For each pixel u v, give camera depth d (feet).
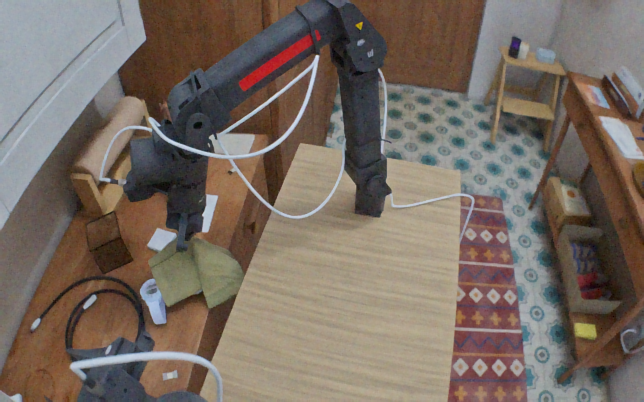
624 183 3.524
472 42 8.222
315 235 2.655
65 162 2.719
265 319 2.257
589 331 4.470
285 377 2.033
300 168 3.062
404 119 8.391
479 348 5.112
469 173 7.360
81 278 2.495
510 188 7.124
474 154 7.718
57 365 2.050
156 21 2.892
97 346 2.175
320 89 5.976
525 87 8.174
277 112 3.413
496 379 4.798
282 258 2.535
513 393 4.642
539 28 7.445
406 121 8.347
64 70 1.781
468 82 8.889
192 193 1.913
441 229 2.693
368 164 2.395
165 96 3.421
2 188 1.413
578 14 6.275
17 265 2.214
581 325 4.538
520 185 7.181
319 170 3.050
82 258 2.606
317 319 2.264
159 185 1.944
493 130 7.874
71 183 2.826
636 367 3.960
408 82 9.215
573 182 5.888
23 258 2.281
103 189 3.000
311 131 5.561
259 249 2.577
